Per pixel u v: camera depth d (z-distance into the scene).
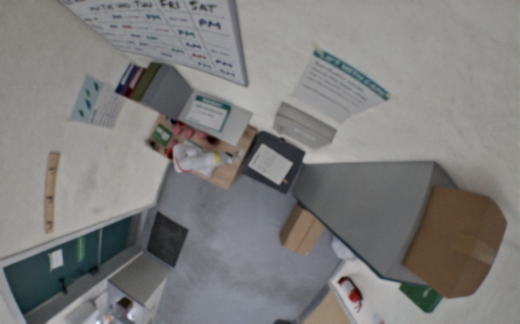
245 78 0.574
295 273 2.208
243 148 1.453
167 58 0.625
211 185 2.193
